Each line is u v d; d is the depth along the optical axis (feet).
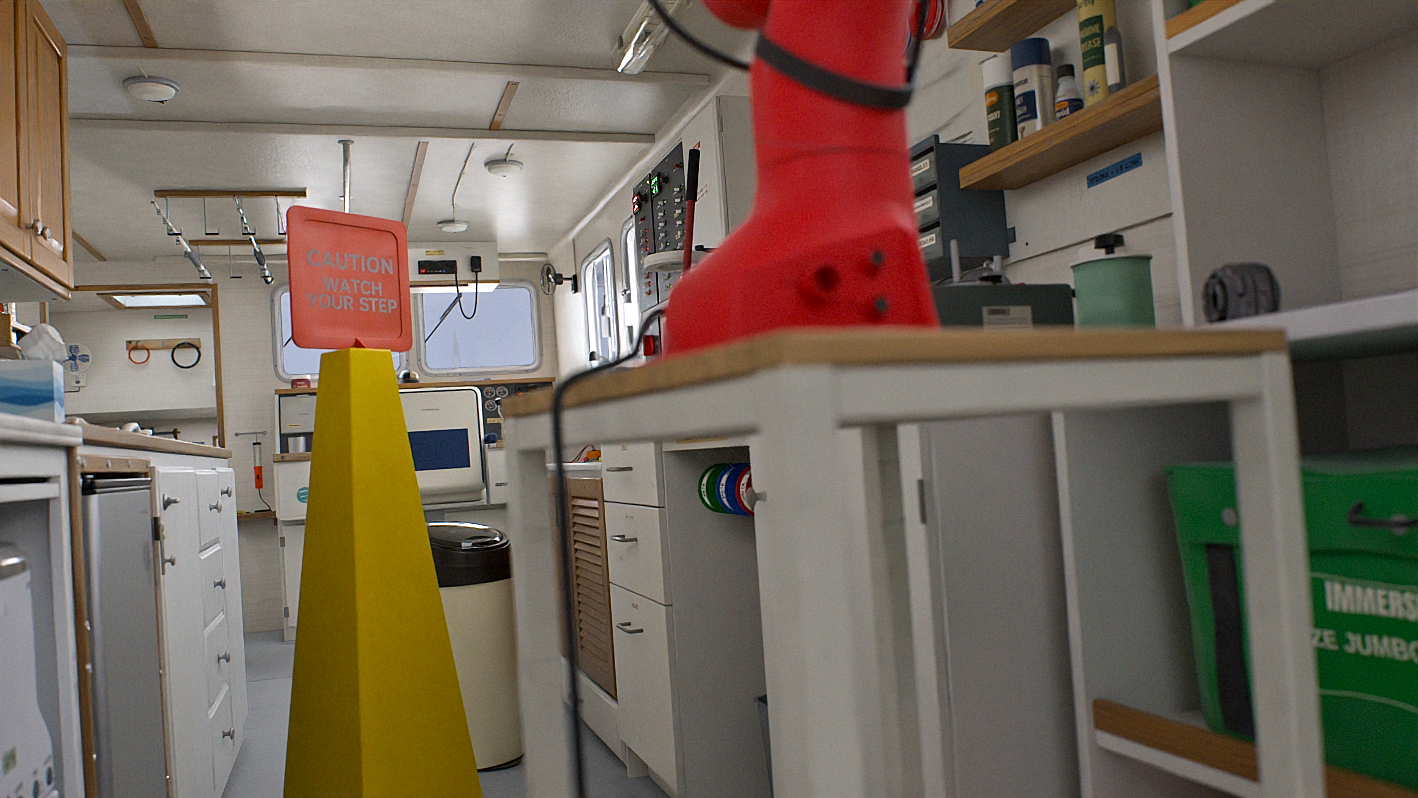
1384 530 2.805
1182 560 3.617
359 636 5.732
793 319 2.141
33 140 7.522
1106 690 3.754
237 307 18.294
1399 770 2.860
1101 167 5.555
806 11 2.264
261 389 18.342
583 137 12.458
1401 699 2.840
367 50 9.535
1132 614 3.814
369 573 5.856
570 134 12.407
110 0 8.110
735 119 9.563
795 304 2.145
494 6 8.811
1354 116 4.174
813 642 1.510
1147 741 3.469
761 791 7.261
